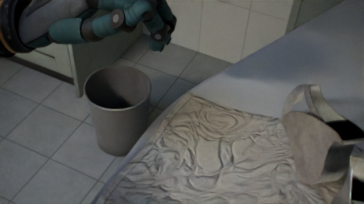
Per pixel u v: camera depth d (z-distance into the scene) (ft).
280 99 1.937
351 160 1.259
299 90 1.631
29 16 1.396
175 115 1.839
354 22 2.368
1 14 1.410
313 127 1.477
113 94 5.418
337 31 2.305
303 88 1.597
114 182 1.599
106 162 5.269
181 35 6.708
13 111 5.767
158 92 6.127
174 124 1.804
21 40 1.441
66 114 5.771
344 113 1.895
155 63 6.547
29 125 5.614
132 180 1.608
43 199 4.886
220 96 1.934
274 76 2.040
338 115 1.449
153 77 6.334
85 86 4.900
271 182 1.630
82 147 5.408
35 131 5.551
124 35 6.484
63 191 4.968
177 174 1.635
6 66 6.360
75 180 5.075
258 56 2.135
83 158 5.295
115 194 1.564
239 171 1.658
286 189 1.612
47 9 1.349
